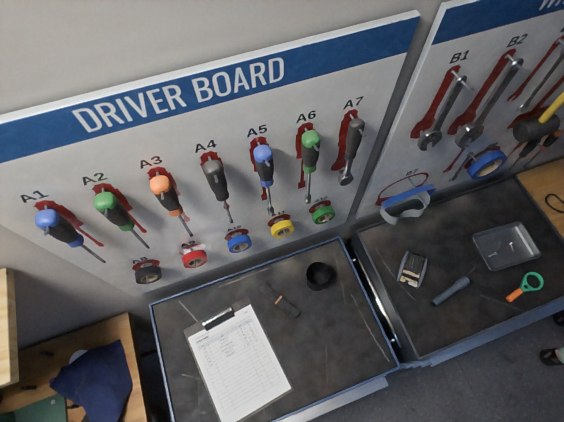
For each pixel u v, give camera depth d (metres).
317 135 0.623
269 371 1.071
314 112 0.612
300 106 0.585
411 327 1.133
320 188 0.881
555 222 1.361
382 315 1.216
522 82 0.783
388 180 0.993
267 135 0.621
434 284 1.193
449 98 0.672
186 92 0.477
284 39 0.481
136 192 0.627
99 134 0.485
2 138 0.437
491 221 1.294
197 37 0.433
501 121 0.922
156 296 1.189
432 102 0.721
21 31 0.359
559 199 1.400
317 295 1.173
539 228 1.284
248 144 0.623
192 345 1.100
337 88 0.580
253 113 0.559
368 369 1.079
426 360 1.208
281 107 0.571
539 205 1.392
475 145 1.000
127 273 0.906
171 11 0.395
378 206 1.152
